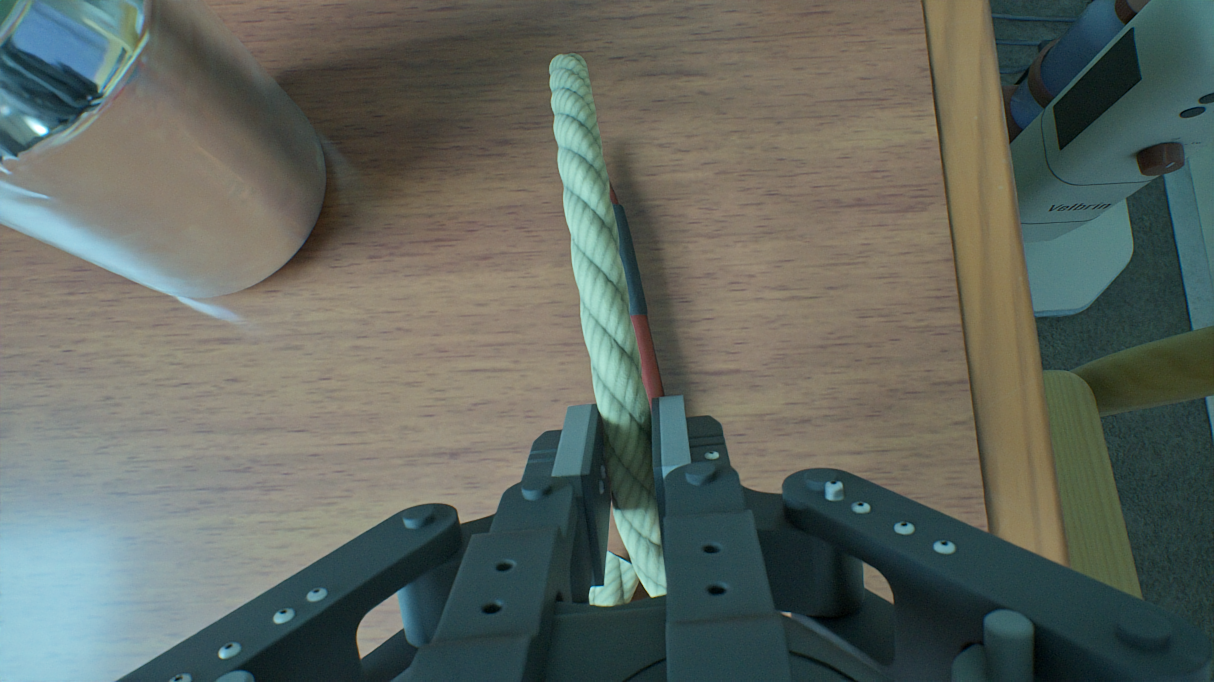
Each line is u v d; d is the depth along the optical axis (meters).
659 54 0.258
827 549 0.128
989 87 0.253
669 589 0.101
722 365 0.237
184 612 0.229
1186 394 0.480
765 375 0.236
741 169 0.249
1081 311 0.985
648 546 0.179
